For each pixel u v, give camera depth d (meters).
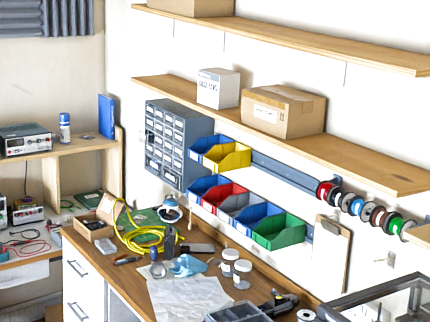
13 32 3.226
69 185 3.680
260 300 2.403
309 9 2.179
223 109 2.425
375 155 1.977
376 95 1.990
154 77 2.903
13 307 3.701
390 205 2.007
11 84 3.331
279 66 2.346
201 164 2.565
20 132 3.232
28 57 3.339
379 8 1.937
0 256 2.917
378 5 1.939
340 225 2.201
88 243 2.778
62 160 3.611
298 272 2.426
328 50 1.844
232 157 2.494
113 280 2.497
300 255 2.401
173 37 2.936
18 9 3.221
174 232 2.651
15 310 3.715
